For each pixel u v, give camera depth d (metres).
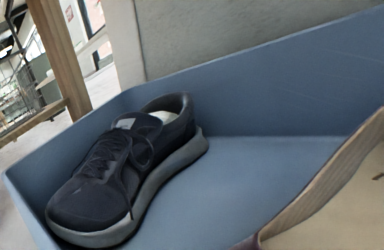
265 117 0.156
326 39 0.115
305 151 0.136
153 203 0.169
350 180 0.090
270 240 0.096
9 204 0.364
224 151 0.177
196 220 0.135
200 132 0.183
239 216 0.122
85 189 0.178
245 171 0.148
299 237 0.091
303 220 0.093
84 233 0.148
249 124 0.168
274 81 0.142
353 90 0.116
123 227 0.146
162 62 0.228
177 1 0.183
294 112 0.141
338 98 0.122
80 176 0.203
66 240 0.164
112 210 0.152
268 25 0.146
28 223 0.101
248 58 0.147
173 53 0.212
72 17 3.382
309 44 0.121
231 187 0.142
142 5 0.211
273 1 0.138
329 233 0.086
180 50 0.205
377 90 0.109
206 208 0.139
